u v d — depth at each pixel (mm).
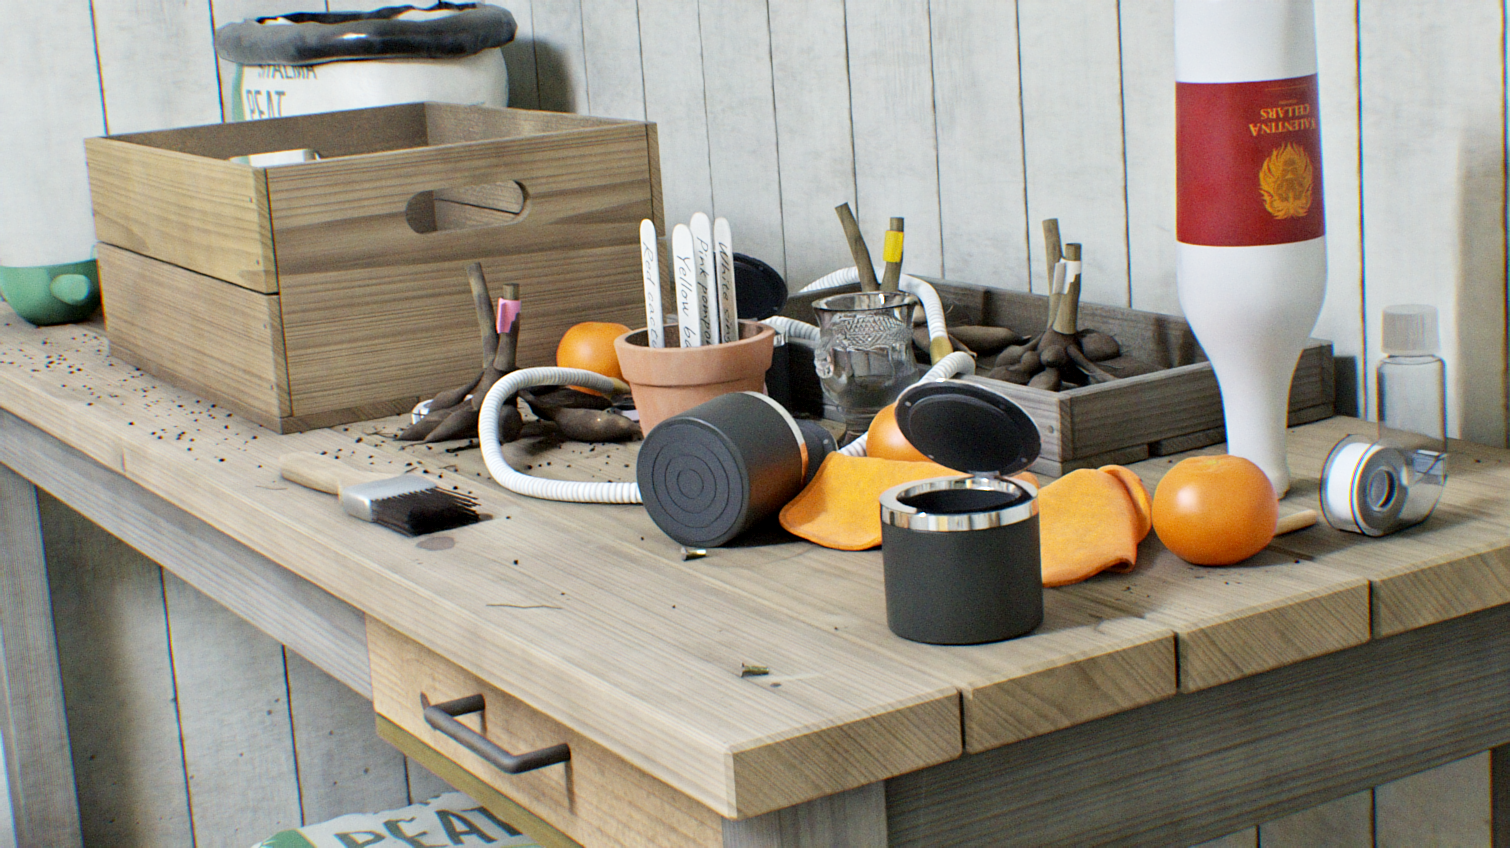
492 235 1801
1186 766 1231
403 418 1771
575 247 1836
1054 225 1617
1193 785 1235
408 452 1656
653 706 1094
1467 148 1459
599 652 1179
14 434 2314
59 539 2593
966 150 1903
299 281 1732
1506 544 1261
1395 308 1426
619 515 1443
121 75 2559
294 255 1728
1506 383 1464
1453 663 1321
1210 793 1242
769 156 2163
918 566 1147
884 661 1134
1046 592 1226
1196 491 1236
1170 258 1712
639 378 1470
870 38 1994
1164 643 1150
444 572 1344
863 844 1112
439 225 2247
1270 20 1293
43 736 2503
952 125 1914
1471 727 1335
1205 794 1241
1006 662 1120
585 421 1636
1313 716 1272
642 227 1498
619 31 2370
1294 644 1193
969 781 1161
